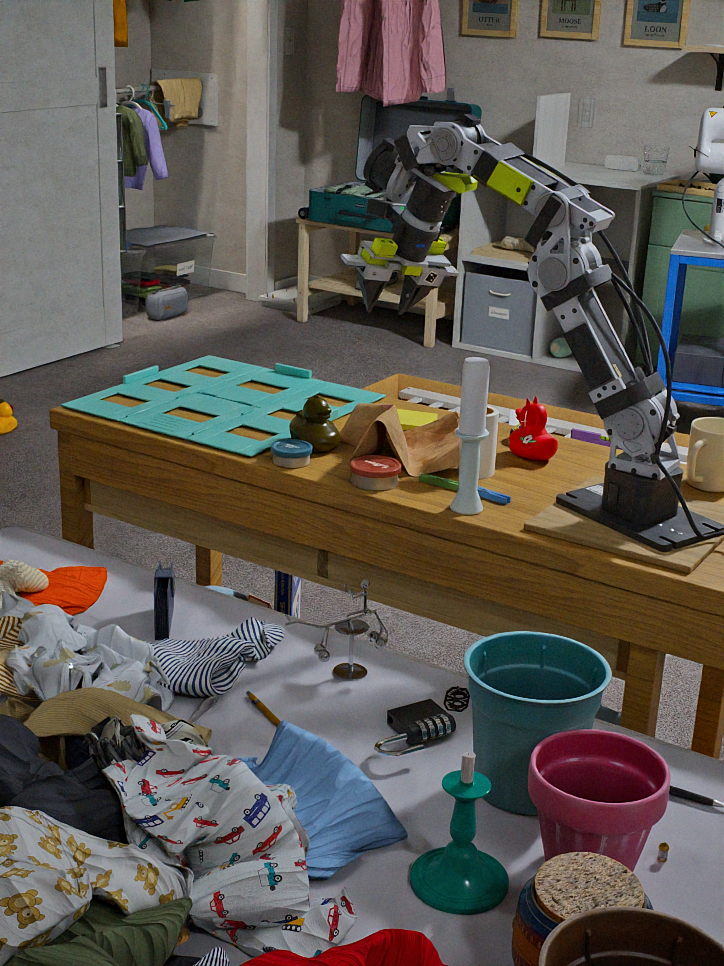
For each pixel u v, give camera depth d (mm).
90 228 5104
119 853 1284
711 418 2031
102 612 1910
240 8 5869
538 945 1181
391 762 1574
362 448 2021
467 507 1882
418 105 5732
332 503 1979
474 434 1845
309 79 6014
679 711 2837
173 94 5902
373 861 1398
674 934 1088
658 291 4940
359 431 2127
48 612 1739
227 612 1923
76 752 1484
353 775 1460
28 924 1160
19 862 1217
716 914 1337
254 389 2404
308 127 6089
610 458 1826
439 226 1921
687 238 4368
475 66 5555
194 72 6081
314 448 2084
